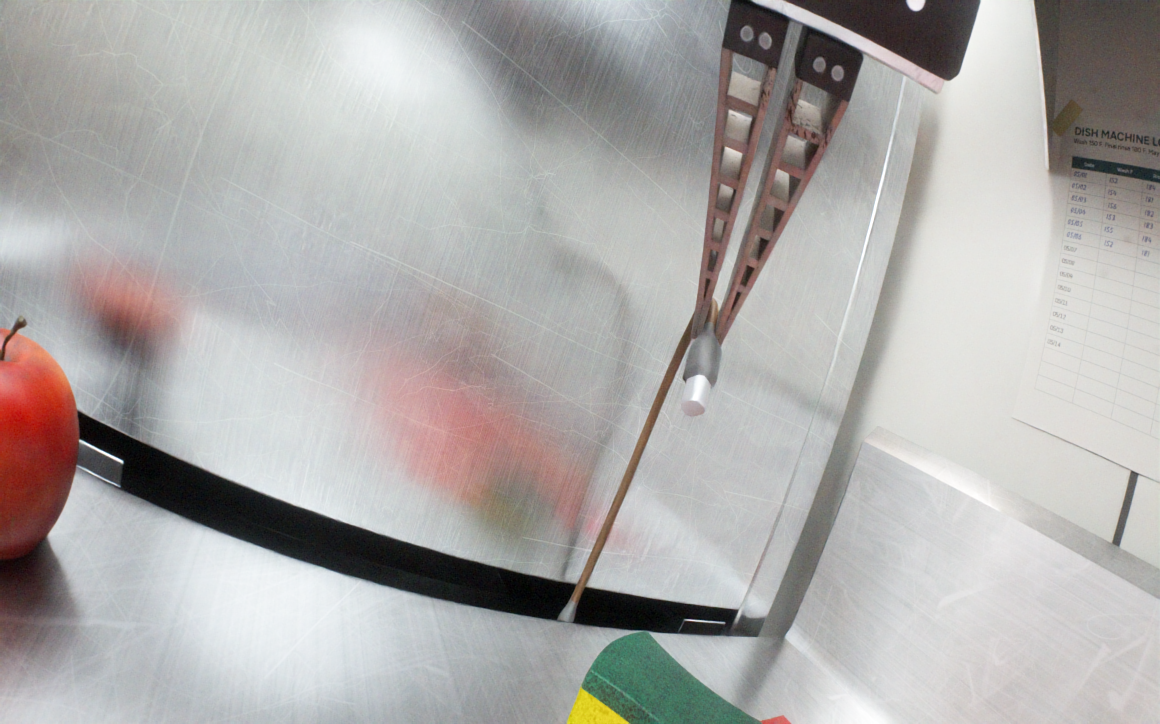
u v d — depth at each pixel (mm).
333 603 188
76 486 131
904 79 387
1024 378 330
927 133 468
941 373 406
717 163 157
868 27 106
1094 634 205
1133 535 215
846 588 398
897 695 326
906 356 444
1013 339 346
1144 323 234
